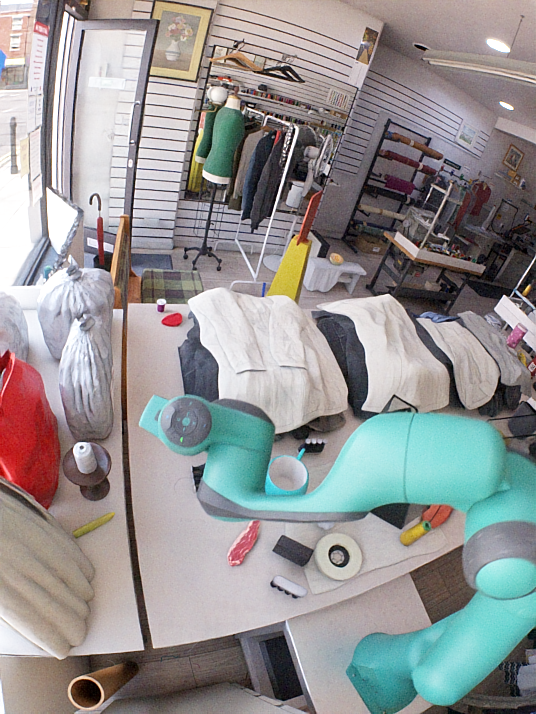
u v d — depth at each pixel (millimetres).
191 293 1997
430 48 2528
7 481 435
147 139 2583
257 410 509
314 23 2234
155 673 937
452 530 875
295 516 397
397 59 3226
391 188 4237
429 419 355
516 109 3132
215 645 1090
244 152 2697
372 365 1134
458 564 1585
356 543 781
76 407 753
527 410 1212
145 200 2974
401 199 4506
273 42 2305
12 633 439
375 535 824
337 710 498
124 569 636
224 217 3433
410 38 2478
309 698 524
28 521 396
